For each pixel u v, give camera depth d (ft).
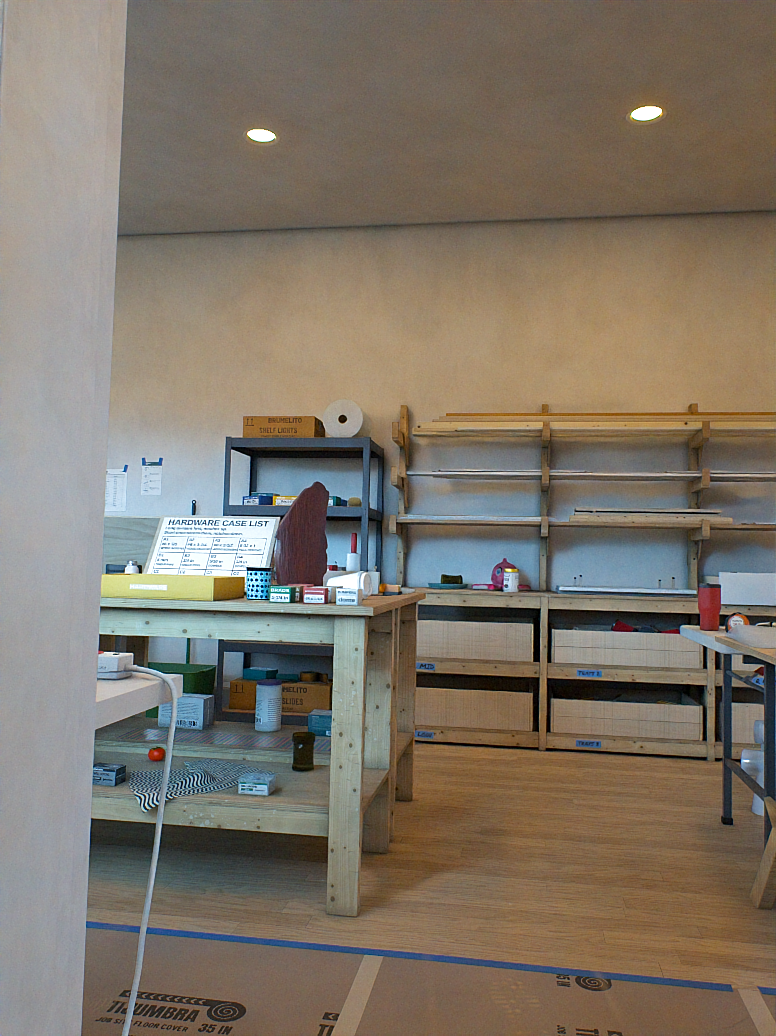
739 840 10.243
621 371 16.962
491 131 13.913
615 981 6.666
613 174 15.324
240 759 10.327
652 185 15.724
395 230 17.884
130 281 18.767
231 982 6.501
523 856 9.489
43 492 1.828
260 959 6.887
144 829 10.100
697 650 14.642
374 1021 5.998
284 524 9.516
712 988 6.591
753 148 14.257
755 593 14.449
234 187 16.249
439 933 7.456
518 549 17.061
